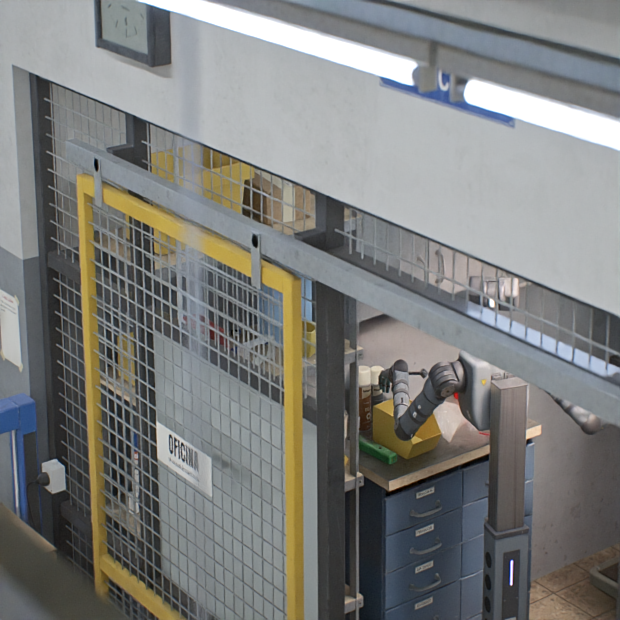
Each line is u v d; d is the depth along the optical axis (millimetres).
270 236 4260
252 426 4792
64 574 1104
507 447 5866
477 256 3687
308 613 4710
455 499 6433
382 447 6338
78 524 5768
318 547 4522
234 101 4390
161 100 4697
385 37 2839
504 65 2607
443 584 6493
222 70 4412
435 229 3792
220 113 4455
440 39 2729
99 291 5352
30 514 5612
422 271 6382
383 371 6428
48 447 5842
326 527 4474
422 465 6277
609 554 7766
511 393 5816
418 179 3812
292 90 4164
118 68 4868
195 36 4494
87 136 5671
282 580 4526
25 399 5635
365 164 3967
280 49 4178
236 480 4916
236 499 4934
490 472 5939
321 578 4535
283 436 4665
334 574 4520
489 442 6453
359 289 3981
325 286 4292
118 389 5690
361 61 2923
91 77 5012
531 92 2567
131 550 5545
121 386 5105
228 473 4947
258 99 4295
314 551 4631
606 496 7740
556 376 3463
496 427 5855
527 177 3512
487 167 3611
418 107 3770
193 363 889
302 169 4185
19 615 1092
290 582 4464
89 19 4963
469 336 3673
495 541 5934
